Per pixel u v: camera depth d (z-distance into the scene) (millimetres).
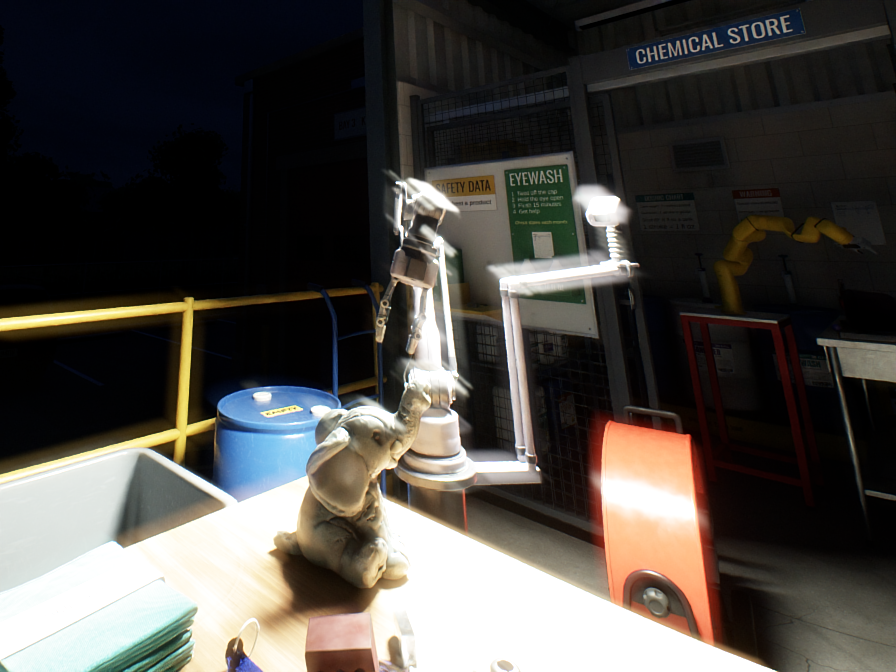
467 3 4657
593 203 1262
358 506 807
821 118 4233
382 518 827
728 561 2318
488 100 4584
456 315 3032
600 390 3941
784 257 4093
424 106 3662
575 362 3464
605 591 2124
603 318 2494
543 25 5599
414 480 1054
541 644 673
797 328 3700
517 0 5240
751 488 3014
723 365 3967
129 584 691
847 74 4290
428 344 1169
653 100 5261
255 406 2060
